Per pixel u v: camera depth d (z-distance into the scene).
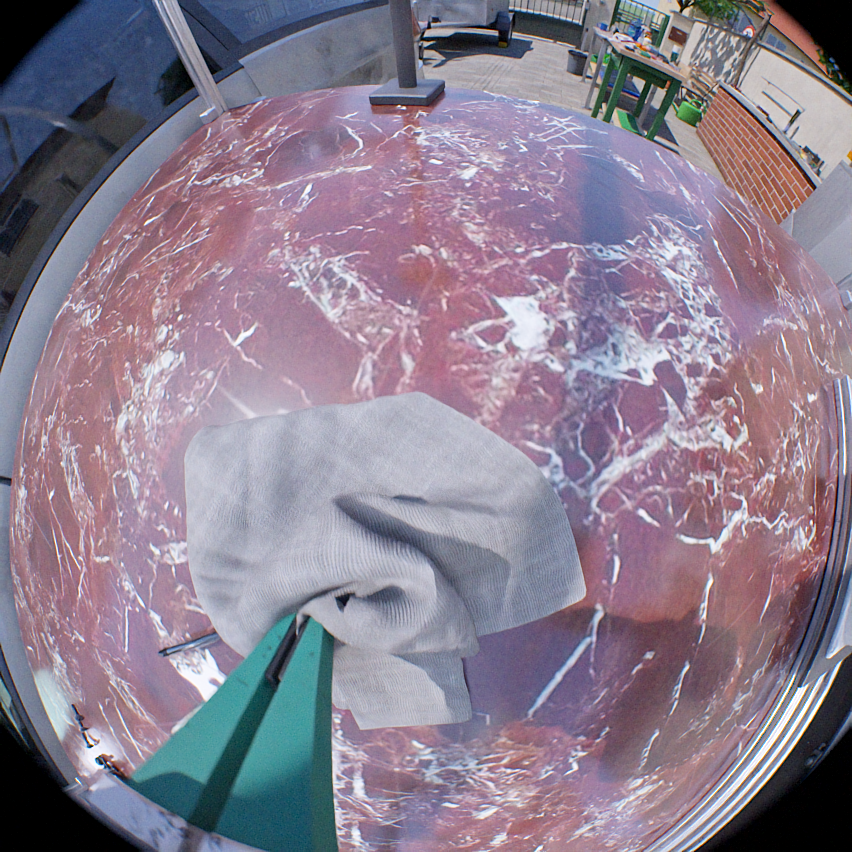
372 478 0.119
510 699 0.092
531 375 0.129
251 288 0.149
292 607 0.076
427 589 0.069
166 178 0.207
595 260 0.144
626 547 0.108
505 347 0.133
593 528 0.111
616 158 0.174
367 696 0.092
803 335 0.129
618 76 0.906
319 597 0.082
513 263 0.145
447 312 0.138
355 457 0.119
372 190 0.164
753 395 0.120
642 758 0.068
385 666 0.094
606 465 0.118
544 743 0.082
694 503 0.110
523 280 0.142
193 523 0.088
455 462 0.120
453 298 0.140
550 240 0.148
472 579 0.105
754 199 1.167
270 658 0.056
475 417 0.126
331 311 0.141
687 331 0.132
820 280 0.146
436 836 0.057
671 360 0.128
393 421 0.122
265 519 0.101
